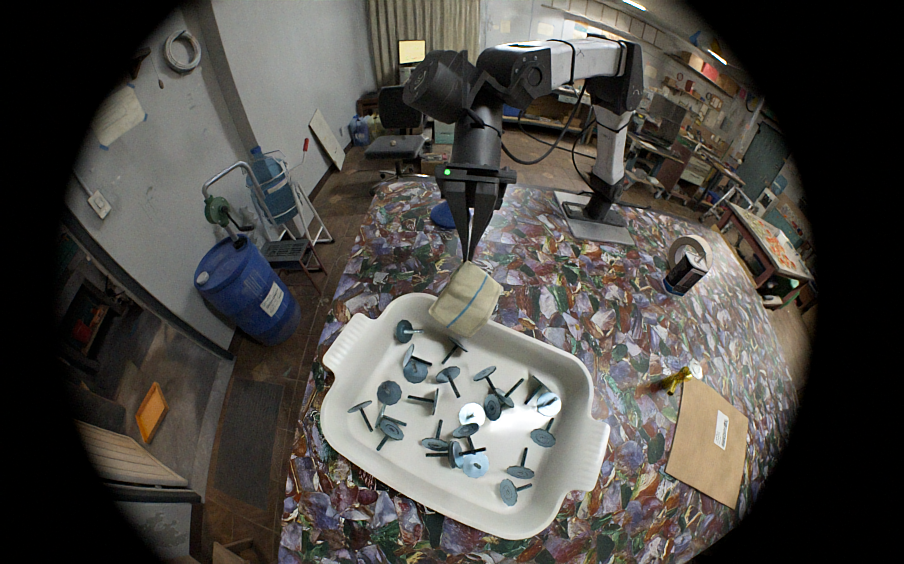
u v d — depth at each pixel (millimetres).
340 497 252
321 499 247
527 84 185
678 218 630
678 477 211
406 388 338
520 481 255
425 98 183
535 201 620
